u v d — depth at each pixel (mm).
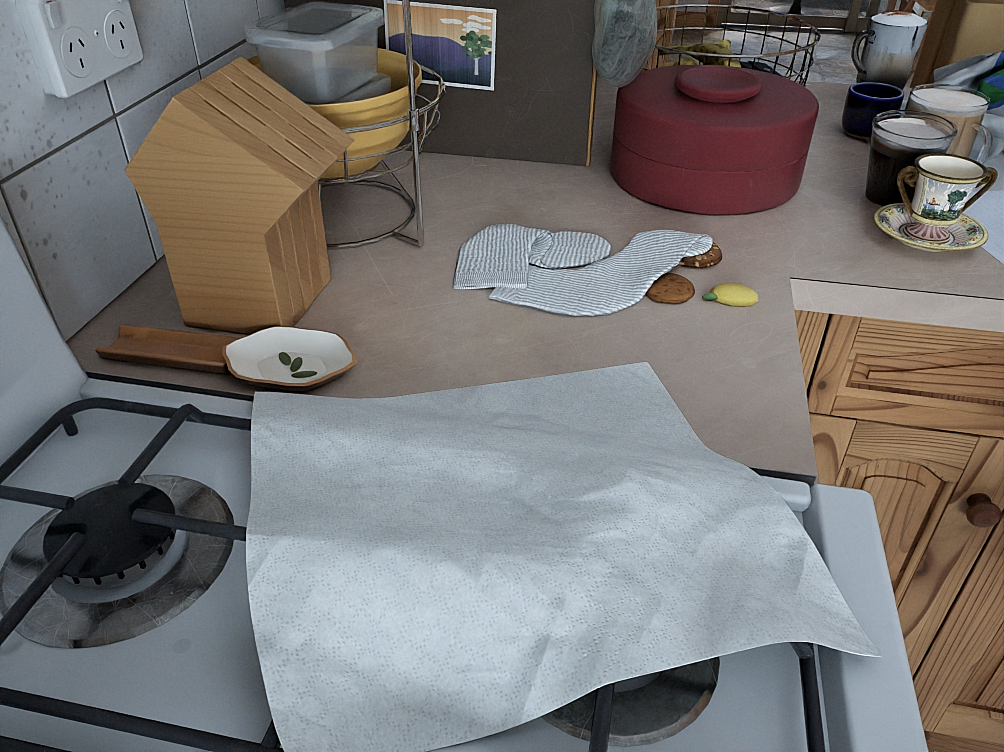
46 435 572
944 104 981
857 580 481
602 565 449
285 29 1054
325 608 442
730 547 481
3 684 440
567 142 1039
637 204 962
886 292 814
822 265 844
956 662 1142
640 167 948
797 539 489
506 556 455
